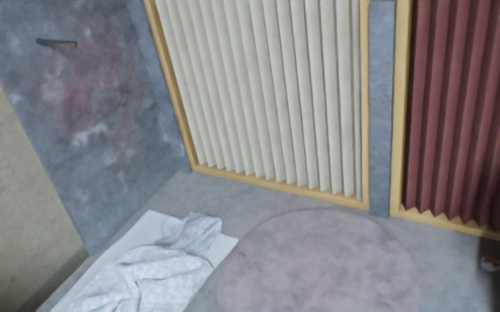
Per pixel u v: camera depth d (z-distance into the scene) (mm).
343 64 895
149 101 1157
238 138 1175
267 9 902
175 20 1031
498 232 936
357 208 1081
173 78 1139
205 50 1045
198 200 1191
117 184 1106
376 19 782
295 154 1086
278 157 1134
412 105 864
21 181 1441
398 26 785
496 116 812
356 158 1004
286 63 952
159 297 878
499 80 783
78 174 996
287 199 1144
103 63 1005
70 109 948
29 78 855
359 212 1070
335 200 1100
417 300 785
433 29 773
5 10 794
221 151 1232
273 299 829
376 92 863
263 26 944
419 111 883
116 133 1075
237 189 1205
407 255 867
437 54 794
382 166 957
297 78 969
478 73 792
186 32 1030
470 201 935
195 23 1004
